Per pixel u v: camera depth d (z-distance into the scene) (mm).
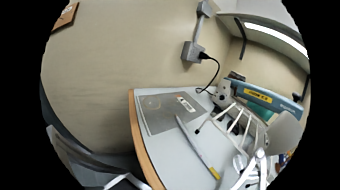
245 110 192
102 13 85
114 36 157
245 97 203
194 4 200
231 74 364
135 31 185
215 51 410
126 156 515
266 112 155
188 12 217
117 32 155
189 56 286
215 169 79
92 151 275
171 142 133
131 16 148
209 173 72
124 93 273
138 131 134
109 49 169
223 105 274
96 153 303
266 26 82
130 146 498
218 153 115
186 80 411
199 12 220
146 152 100
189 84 439
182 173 75
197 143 140
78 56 101
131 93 240
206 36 322
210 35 330
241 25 219
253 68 329
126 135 400
